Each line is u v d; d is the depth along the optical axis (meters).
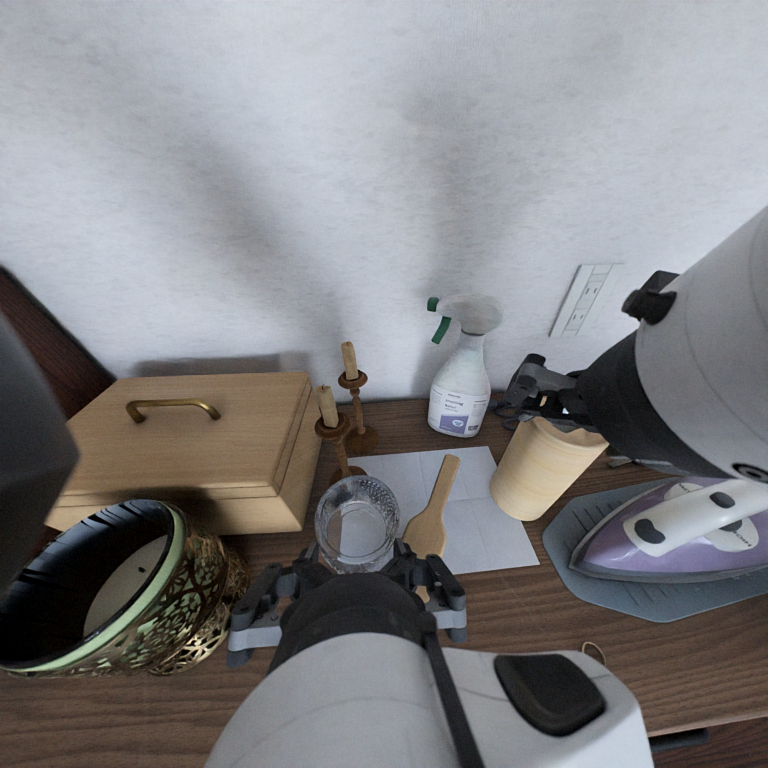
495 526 0.326
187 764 0.199
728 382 0.064
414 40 0.224
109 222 0.287
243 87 0.232
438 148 0.272
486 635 0.251
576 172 0.298
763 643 0.245
